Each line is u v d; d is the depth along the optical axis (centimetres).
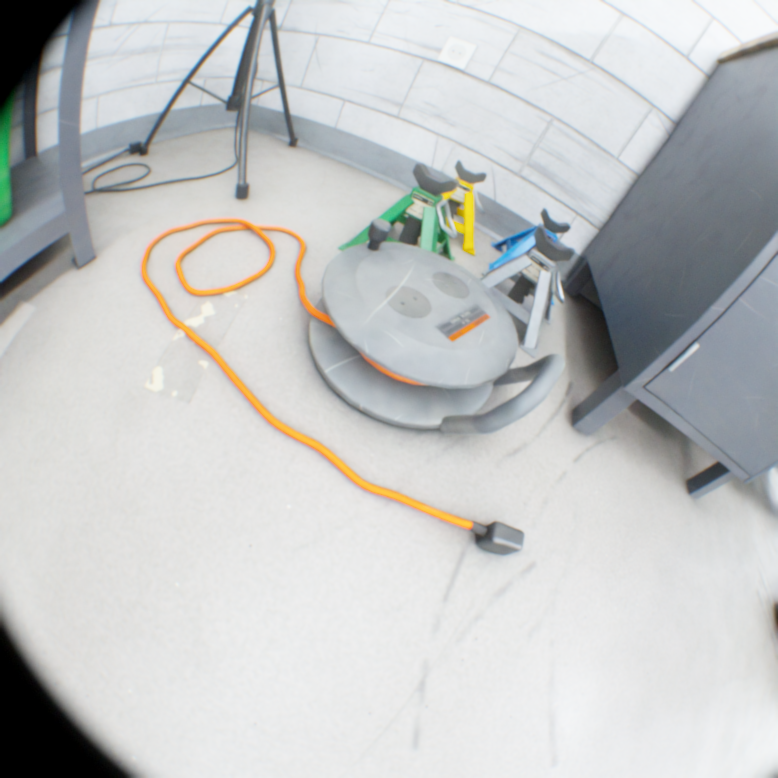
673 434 64.0
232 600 15.6
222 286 33.8
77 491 11.8
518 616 24.7
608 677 21.6
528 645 22.7
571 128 63.3
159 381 22.7
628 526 38.7
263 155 65.4
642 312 41.2
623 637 25.9
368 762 10.2
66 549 8.3
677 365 32.5
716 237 29.4
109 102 24.4
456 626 22.1
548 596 27.3
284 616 16.9
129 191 33.9
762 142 21.5
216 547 17.6
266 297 36.4
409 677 17.3
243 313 33.1
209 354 27.6
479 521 30.5
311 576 20.2
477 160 75.4
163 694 6.7
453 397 37.6
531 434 42.3
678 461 57.4
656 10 31.4
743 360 29.3
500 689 18.6
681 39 34.6
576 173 70.4
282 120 75.2
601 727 16.4
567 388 53.8
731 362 30.1
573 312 78.5
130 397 19.8
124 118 32.9
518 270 52.8
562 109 60.1
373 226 35.0
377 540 24.9
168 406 22.0
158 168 42.3
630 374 37.7
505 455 37.9
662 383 35.4
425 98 66.1
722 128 31.7
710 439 38.5
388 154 79.1
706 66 36.8
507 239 78.5
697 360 31.8
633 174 65.6
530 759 13.0
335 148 80.3
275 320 34.9
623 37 41.0
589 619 26.6
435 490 30.8
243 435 24.9
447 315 34.5
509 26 47.5
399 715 14.5
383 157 80.0
